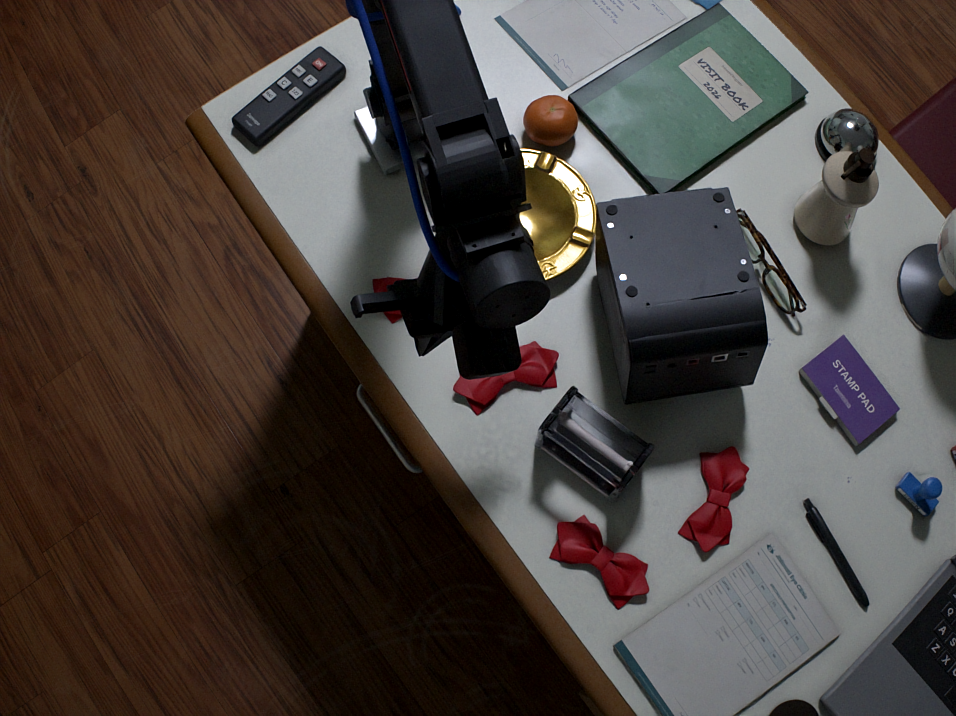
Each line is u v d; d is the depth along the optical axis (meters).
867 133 1.141
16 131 2.035
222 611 1.761
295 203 1.162
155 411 1.862
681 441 1.087
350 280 1.136
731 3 1.248
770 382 1.106
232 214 1.973
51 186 1.995
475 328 0.817
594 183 1.170
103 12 2.121
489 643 1.751
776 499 1.070
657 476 1.077
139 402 1.866
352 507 1.816
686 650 1.018
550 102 1.145
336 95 1.202
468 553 1.795
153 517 1.806
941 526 1.060
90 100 2.053
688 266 1.001
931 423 1.093
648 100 1.185
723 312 0.980
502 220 0.766
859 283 1.140
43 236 1.963
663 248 1.012
